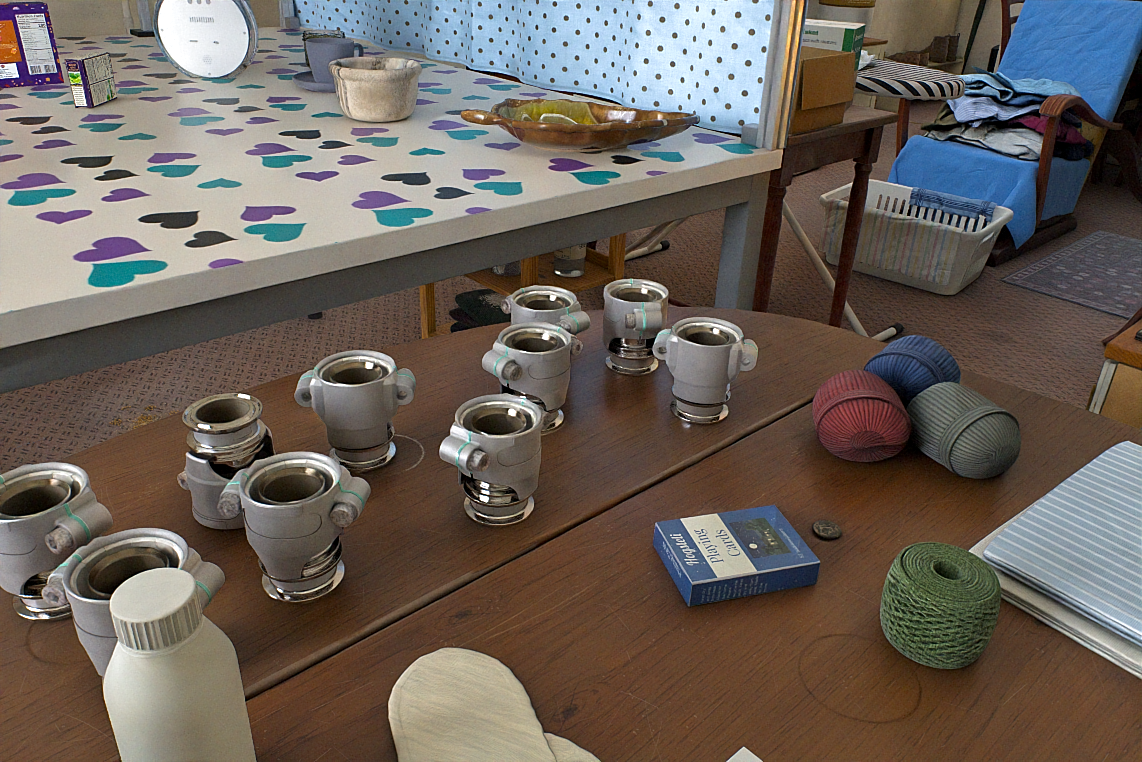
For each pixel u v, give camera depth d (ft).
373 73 4.301
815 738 1.547
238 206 3.208
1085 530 2.018
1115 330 9.325
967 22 21.635
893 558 1.993
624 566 1.935
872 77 7.352
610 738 1.531
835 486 2.238
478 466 1.900
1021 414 2.604
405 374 2.196
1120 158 13.482
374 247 3.006
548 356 2.293
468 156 3.968
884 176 14.641
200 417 1.980
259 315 2.853
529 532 2.028
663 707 1.595
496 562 1.938
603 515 2.097
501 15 5.821
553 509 2.110
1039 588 1.864
